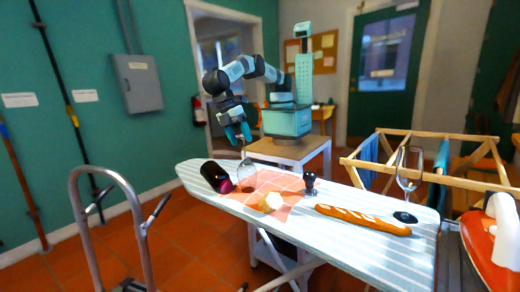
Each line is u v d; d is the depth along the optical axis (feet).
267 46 13.303
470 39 9.250
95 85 7.214
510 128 7.111
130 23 7.766
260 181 3.161
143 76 7.844
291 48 13.663
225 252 5.915
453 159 7.099
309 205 2.532
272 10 13.298
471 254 1.777
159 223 7.349
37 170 6.534
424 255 1.860
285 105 4.412
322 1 12.064
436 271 5.203
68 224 7.179
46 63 6.429
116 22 7.480
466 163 4.067
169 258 5.929
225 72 2.554
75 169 3.322
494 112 7.211
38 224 6.529
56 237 6.990
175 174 9.547
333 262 1.868
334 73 12.482
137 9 7.892
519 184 5.615
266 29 13.065
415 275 1.697
